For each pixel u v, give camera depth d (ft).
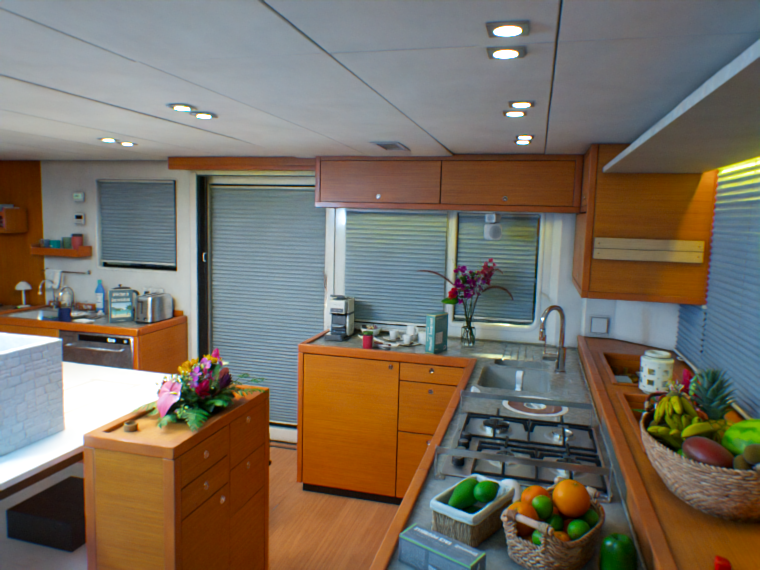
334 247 13.211
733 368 7.571
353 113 7.030
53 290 15.014
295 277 14.000
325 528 10.537
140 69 5.138
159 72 5.231
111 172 14.552
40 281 15.460
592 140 8.738
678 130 4.815
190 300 14.337
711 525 4.543
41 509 8.598
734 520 4.610
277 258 14.092
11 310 14.434
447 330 11.517
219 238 14.438
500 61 4.516
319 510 11.174
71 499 8.917
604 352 10.364
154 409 7.659
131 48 4.429
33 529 8.446
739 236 7.622
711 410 5.130
